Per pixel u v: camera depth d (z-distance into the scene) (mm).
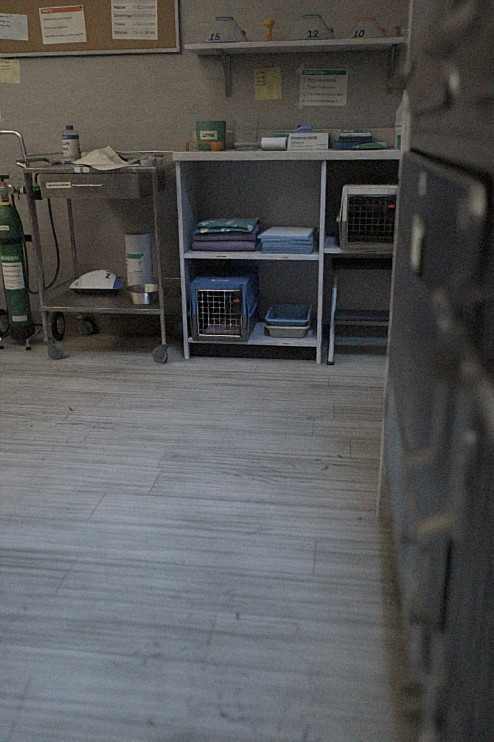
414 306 1096
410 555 1017
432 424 827
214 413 2480
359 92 2931
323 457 2139
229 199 3155
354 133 2904
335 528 1760
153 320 3441
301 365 2967
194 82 3016
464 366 556
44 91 3126
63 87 3107
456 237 710
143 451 2194
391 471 1401
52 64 3079
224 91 3011
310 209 3117
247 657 1335
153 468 2084
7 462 2134
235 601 1494
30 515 1838
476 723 731
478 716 727
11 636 1399
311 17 2702
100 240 3338
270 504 1876
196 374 2875
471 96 643
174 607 1477
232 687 1264
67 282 3442
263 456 2150
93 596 1516
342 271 3196
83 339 3376
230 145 3065
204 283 2900
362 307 3242
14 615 1459
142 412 2497
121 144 3159
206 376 2850
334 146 2826
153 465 2102
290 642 1373
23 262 3181
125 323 3470
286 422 2396
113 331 3486
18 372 2927
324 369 2914
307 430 2331
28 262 3435
